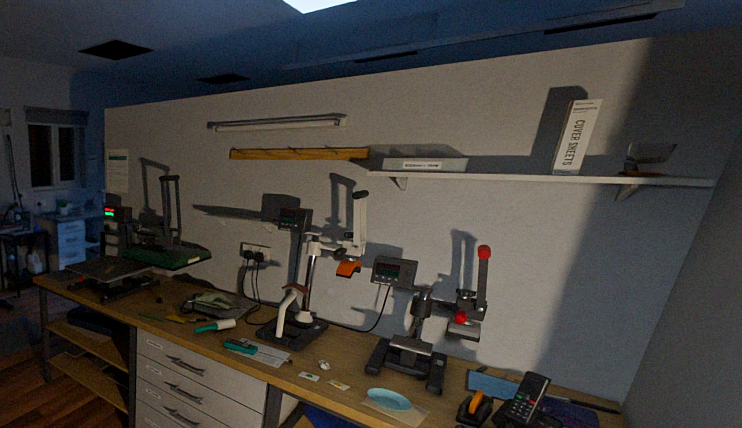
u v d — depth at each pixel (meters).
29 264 4.591
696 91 1.042
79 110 4.958
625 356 1.218
